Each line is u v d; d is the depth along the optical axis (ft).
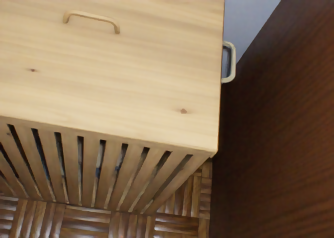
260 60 2.598
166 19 2.022
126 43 1.907
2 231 3.080
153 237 3.307
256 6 2.600
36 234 3.123
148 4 2.038
